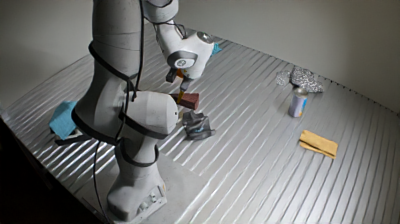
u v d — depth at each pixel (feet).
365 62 3.840
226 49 5.039
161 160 3.138
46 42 4.007
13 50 3.515
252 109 3.855
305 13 3.967
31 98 4.061
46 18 3.749
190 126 3.347
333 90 4.275
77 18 4.295
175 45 2.836
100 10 1.491
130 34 1.608
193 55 2.913
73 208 5.373
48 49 4.117
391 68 3.580
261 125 3.638
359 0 3.242
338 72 4.292
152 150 2.271
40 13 3.596
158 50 4.982
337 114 3.854
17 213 5.175
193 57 2.920
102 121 1.867
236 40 5.188
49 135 3.464
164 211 2.703
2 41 3.255
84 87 4.196
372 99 4.160
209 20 5.232
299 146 3.397
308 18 3.996
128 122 1.861
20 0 3.152
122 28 1.558
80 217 5.244
